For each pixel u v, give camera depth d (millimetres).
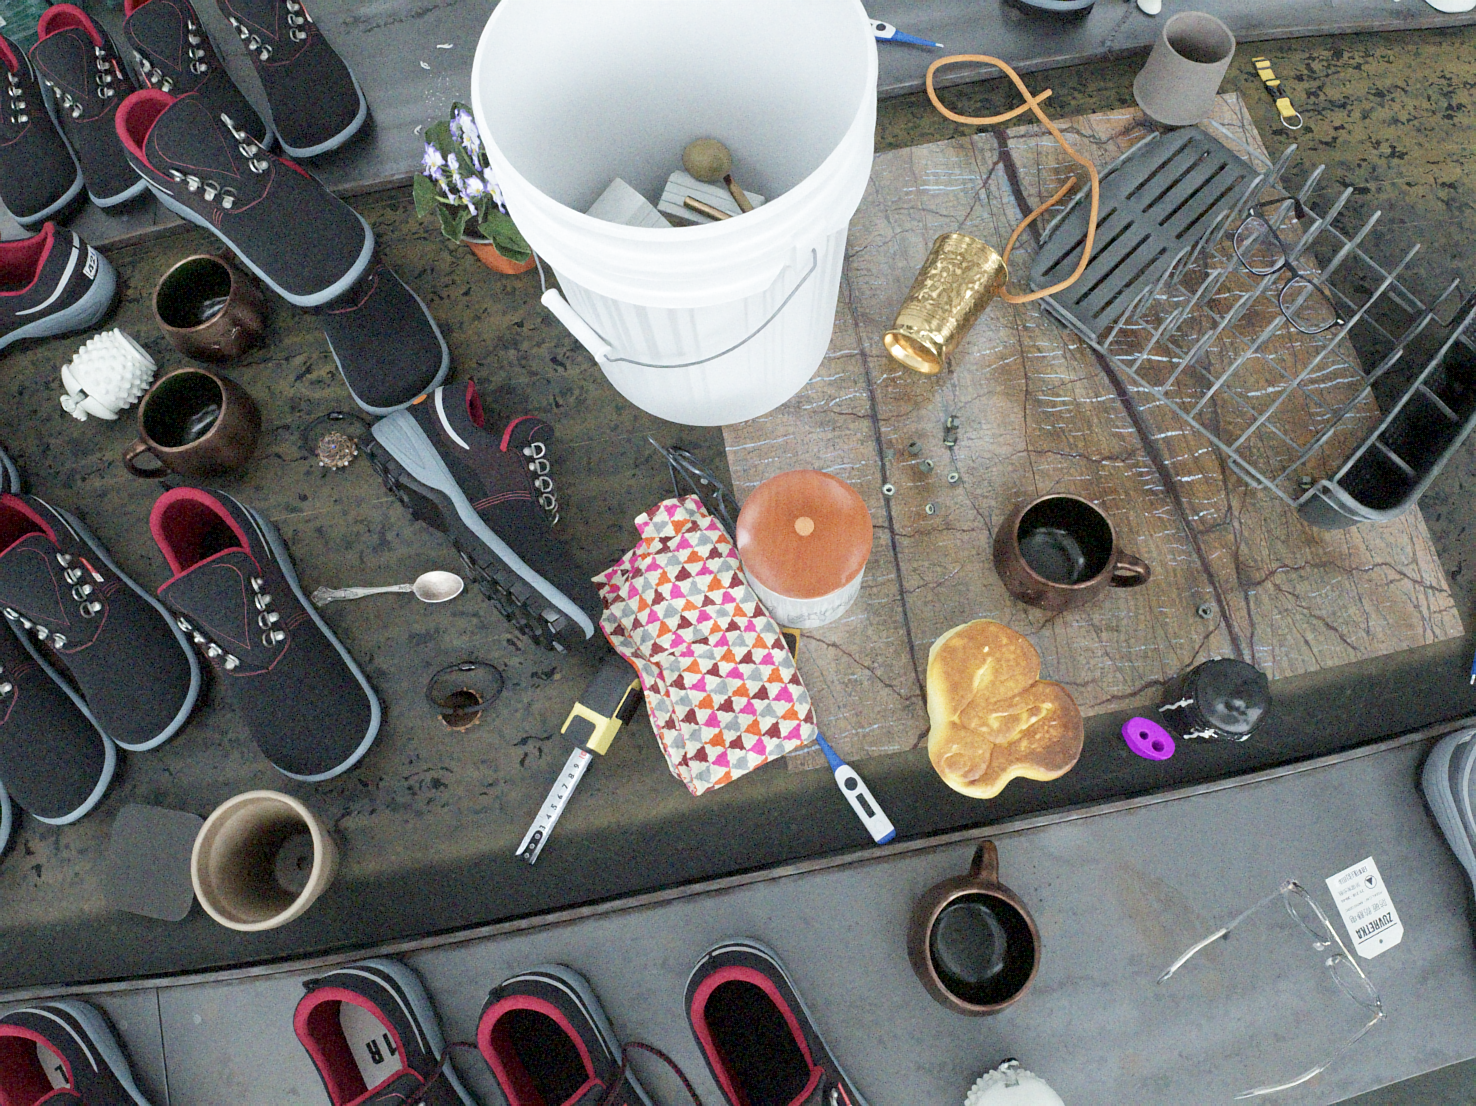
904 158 1138
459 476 939
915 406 1039
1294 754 912
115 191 1114
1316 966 852
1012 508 998
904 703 940
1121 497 997
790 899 890
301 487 1039
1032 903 881
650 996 870
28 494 1051
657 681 924
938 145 1142
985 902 873
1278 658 940
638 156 1025
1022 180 1122
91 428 1072
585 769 934
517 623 949
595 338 907
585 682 960
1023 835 900
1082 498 911
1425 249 1077
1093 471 1007
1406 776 900
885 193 1124
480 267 1116
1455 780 832
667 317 820
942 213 1112
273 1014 875
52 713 905
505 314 1095
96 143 1113
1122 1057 838
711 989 757
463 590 995
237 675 895
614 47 897
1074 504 939
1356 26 1173
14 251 1058
